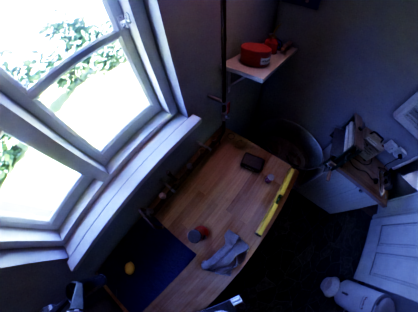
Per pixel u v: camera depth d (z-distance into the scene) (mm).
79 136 291
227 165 741
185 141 630
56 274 219
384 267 614
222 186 688
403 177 1383
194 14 260
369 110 592
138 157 468
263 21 511
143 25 227
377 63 380
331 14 371
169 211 631
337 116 823
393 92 399
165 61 338
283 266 1108
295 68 790
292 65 787
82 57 188
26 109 130
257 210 625
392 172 555
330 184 932
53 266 208
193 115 553
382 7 197
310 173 1185
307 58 675
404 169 1367
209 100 600
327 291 855
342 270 956
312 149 1092
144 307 378
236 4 324
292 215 1372
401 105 396
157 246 545
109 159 431
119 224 491
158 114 530
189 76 414
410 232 557
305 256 1130
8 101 89
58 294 229
